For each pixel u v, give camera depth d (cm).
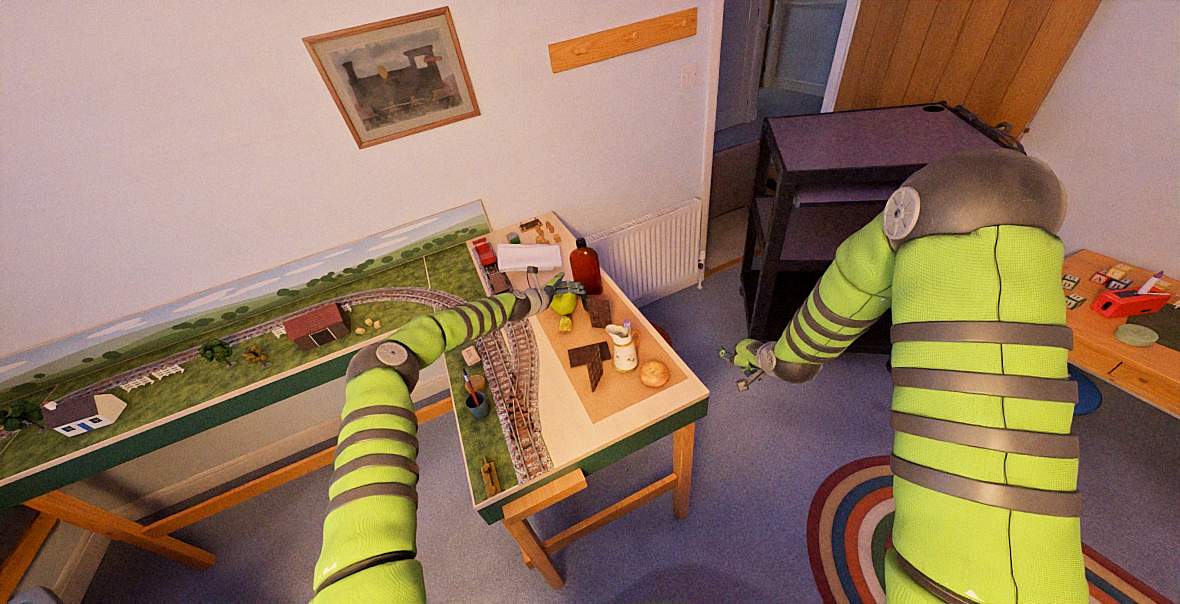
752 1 376.1
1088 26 137.8
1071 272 148.6
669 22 156.8
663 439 179.4
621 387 102.6
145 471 180.4
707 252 279.7
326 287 162.0
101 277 133.2
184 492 193.4
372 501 42.8
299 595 155.0
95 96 109.5
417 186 156.3
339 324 134.9
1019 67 145.7
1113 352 122.8
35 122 107.9
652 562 144.3
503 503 89.0
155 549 151.7
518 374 110.7
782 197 139.0
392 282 159.1
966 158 29.4
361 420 50.0
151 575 170.4
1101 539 128.9
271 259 150.6
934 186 30.0
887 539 138.0
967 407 26.9
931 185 30.2
